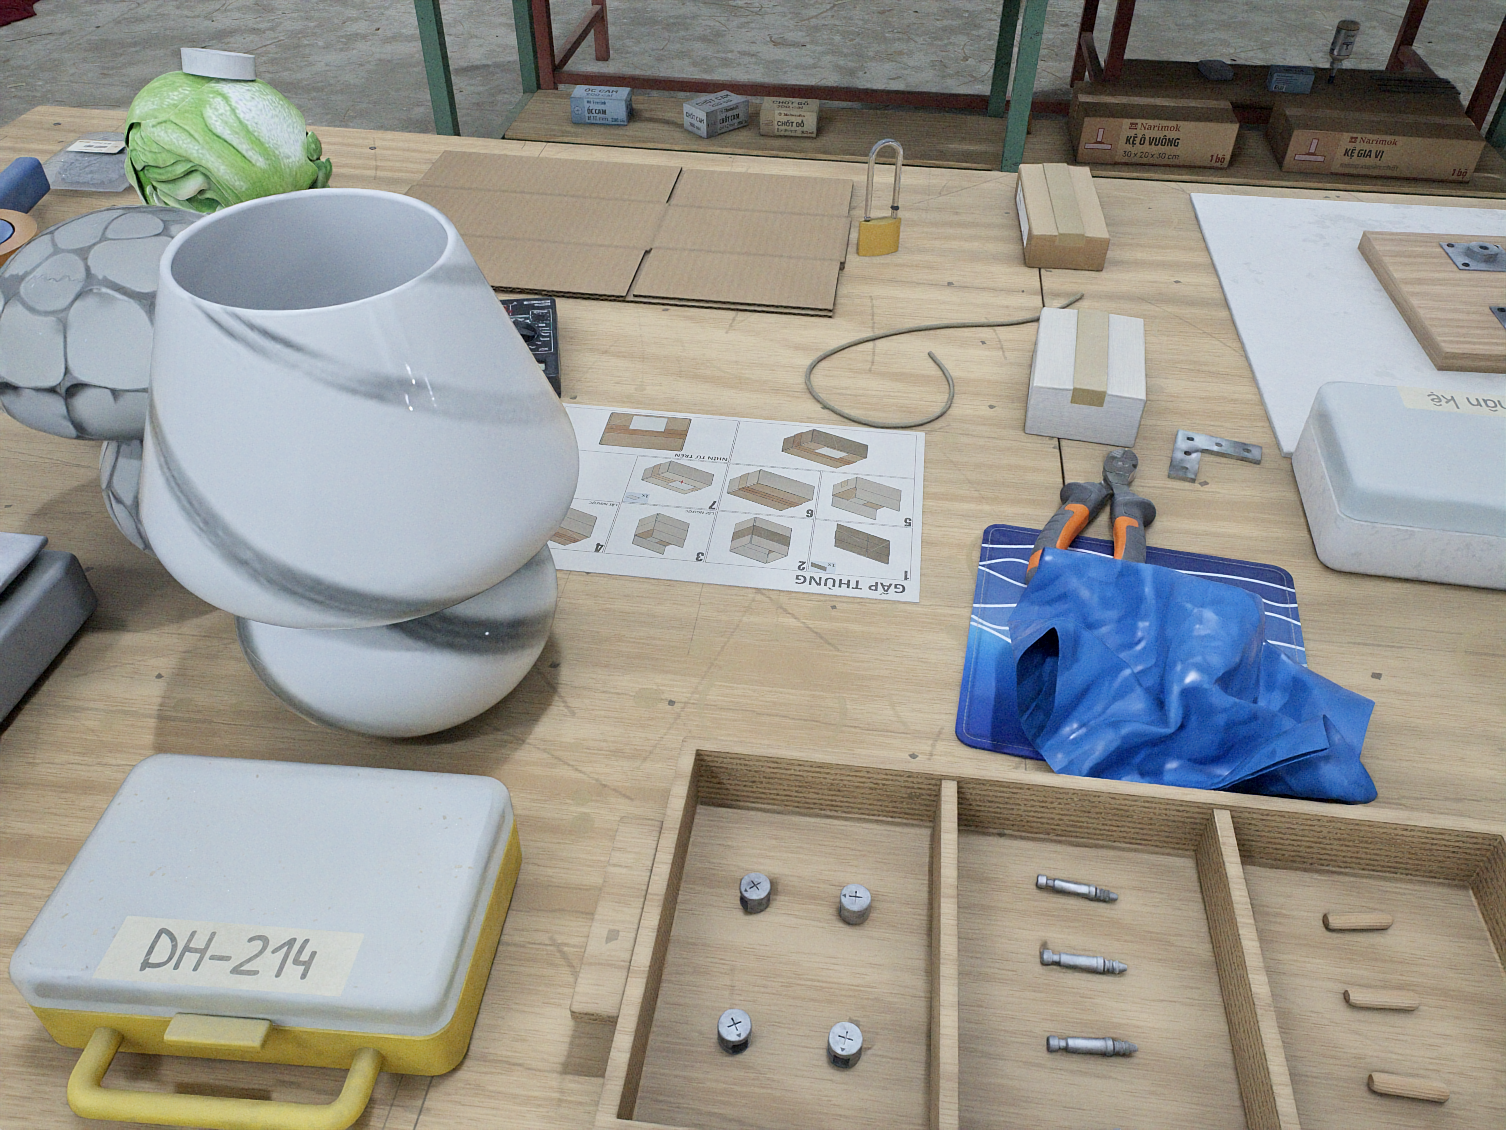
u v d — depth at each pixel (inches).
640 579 29.71
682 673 27.25
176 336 19.42
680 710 26.39
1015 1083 19.94
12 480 32.29
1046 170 46.38
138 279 24.39
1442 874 23.08
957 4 175.21
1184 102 112.97
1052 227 42.53
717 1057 20.17
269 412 19.23
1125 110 111.22
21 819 23.90
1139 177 111.26
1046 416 34.38
